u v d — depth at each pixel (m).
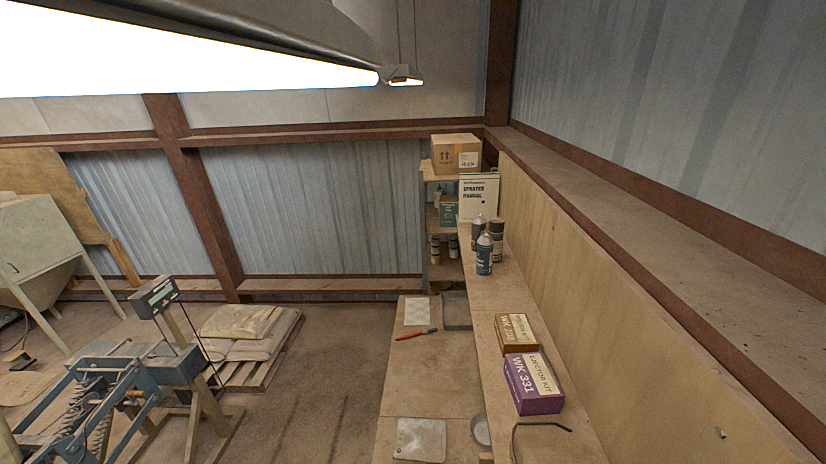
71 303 3.726
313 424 2.251
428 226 2.105
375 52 0.387
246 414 2.337
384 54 2.274
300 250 3.199
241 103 2.493
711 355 0.410
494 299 1.112
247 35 0.146
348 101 2.456
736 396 0.358
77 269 3.504
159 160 2.833
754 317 0.429
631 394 0.553
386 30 2.203
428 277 2.217
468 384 1.504
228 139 2.498
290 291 3.206
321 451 2.080
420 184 1.866
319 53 0.233
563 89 1.354
